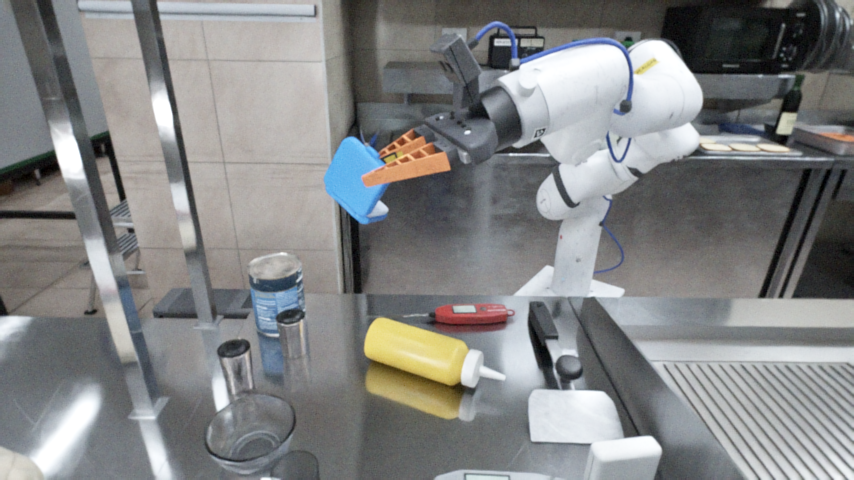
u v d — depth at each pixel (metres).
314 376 0.720
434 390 0.698
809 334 0.869
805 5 2.169
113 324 0.608
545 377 0.727
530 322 0.859
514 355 0.773
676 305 0.919
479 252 2.143
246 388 0.686
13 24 2.145
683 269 2.211
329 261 2.021
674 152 0.812
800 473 0.584
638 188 2.045
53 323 0.865
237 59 1.685
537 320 0.808
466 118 0.502
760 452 0.612
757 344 0.861
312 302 0.906
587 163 0.963
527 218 2.076
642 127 0.659
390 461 0.585
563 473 0.573
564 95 0.481
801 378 0.741
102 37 1.652
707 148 2.018
